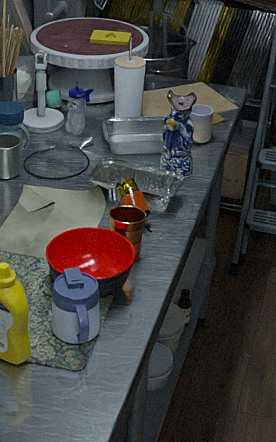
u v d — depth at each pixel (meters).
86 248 1.681
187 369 2.781
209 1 3.038
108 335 1.511
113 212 1.703
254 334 2.953
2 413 1.327
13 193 1.929
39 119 2.221
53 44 2.311
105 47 2.306
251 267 3.311
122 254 1.653
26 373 1.413
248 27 3.016
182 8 3.082
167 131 1.990
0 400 1.352
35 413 1.332
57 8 2.656
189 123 1.963
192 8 3.070
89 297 1.432
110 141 2.091
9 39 2.028
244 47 3.062
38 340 1.483
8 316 1.367
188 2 3.075
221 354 2.853
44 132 2.203
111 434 1.302
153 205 1.878
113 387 1.394
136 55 2.306
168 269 1.697
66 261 1.662
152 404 2.219
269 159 3.008
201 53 3.123
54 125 2.206
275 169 3.007
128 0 3.121
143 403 1.852
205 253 2.787
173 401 2.646
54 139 2.176
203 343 2.900
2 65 2.074
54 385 1.391
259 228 3.098
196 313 2.568
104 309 1.570
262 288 3.193
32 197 1.890
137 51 2.303
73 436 1.293
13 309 1.354
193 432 2.531
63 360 1.441
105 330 1.523
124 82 2.202
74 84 2.393
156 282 1.657
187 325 2.508
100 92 2.381
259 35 3.017
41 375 1.410
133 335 1.514
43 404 1.351
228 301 3.114
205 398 2.663
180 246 1.772
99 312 1.561
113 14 3.142
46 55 2.147
